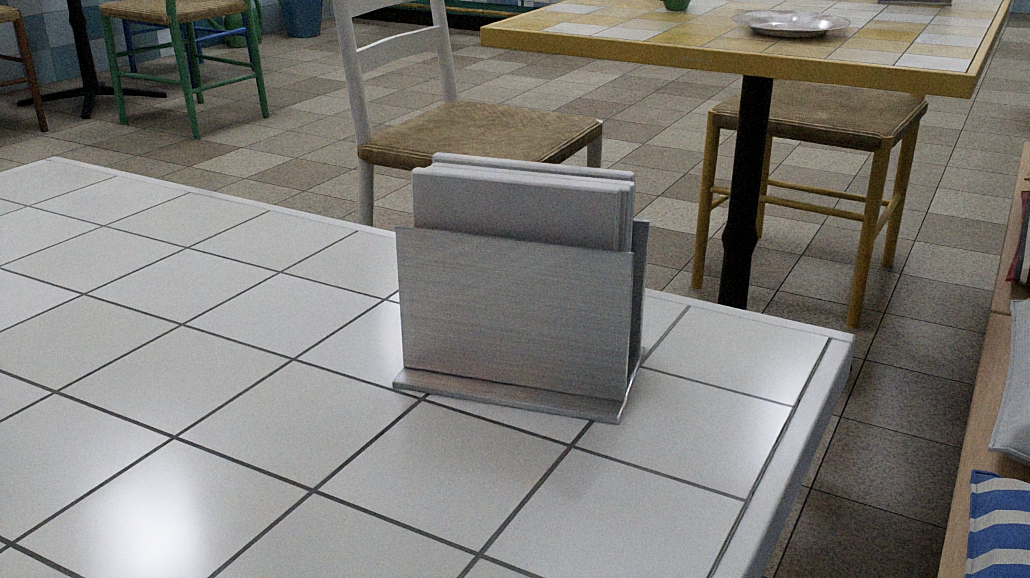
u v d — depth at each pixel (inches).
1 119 144.86
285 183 118.34
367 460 16.82
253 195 114.30
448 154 18.61
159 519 15.36
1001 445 36.95
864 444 67.22
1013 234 61.25
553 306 17.82
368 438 17.43
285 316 21.91
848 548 57.35
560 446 17.21
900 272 94.09
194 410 18.29
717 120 82.90
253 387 19.06
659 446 17.22
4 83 132.26
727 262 68.65
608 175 17.68
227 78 170.55
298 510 15.56
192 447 17.18
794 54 49.02
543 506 15.66
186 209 28.27
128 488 16.10
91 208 28.33
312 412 18.23
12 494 15.96
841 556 56.70
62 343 20.73
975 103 154.66
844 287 90.90
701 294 89.45
